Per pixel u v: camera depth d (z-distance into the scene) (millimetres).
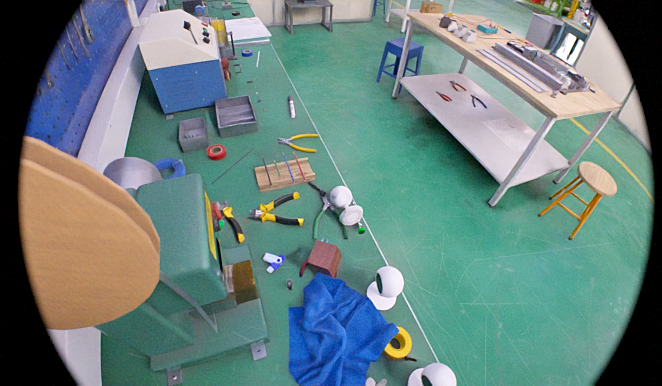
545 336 1388
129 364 515
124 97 860
